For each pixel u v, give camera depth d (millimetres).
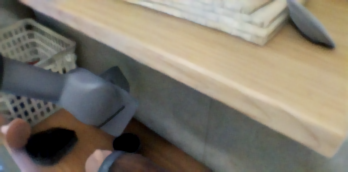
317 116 108
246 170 529
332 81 129
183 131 618
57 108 769
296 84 127
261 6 167
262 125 437
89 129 716
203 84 142
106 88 338
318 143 109
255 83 127
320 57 149
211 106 504
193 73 143
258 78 131
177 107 585
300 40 167
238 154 521
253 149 483
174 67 152
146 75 606
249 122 455
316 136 108
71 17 211
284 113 114
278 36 171
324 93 121
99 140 684
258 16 156
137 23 185
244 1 162
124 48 178
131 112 407
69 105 309
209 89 141
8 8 847
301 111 111
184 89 535
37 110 704
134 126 729
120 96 392
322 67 140
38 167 605
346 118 106
